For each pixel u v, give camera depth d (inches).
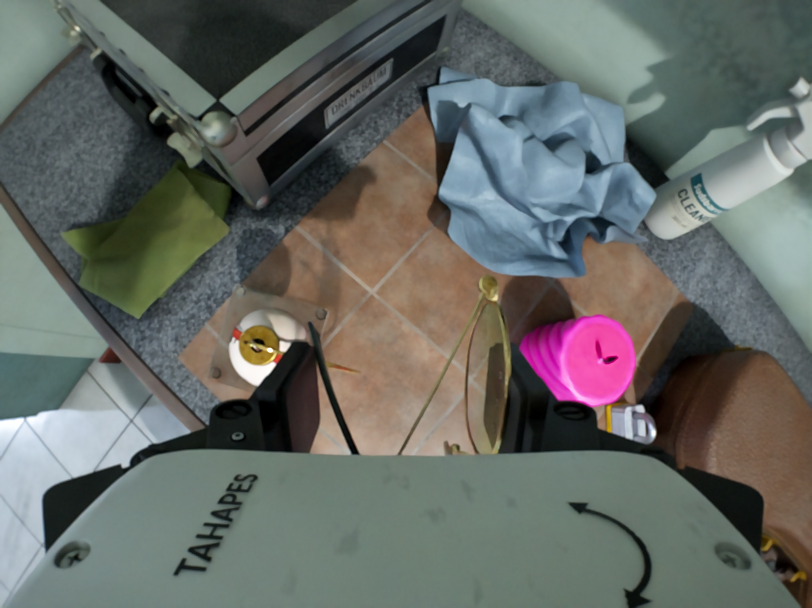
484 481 2.28
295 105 11.32
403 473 2.38
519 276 15.64
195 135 11.01
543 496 2.10
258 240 14.82
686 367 15.03
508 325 15.36
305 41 10.04
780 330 17.01
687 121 14.23
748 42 9.74
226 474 2.30
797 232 13.61
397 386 14.66
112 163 14.55
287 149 13.12
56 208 14.05
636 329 15.93
